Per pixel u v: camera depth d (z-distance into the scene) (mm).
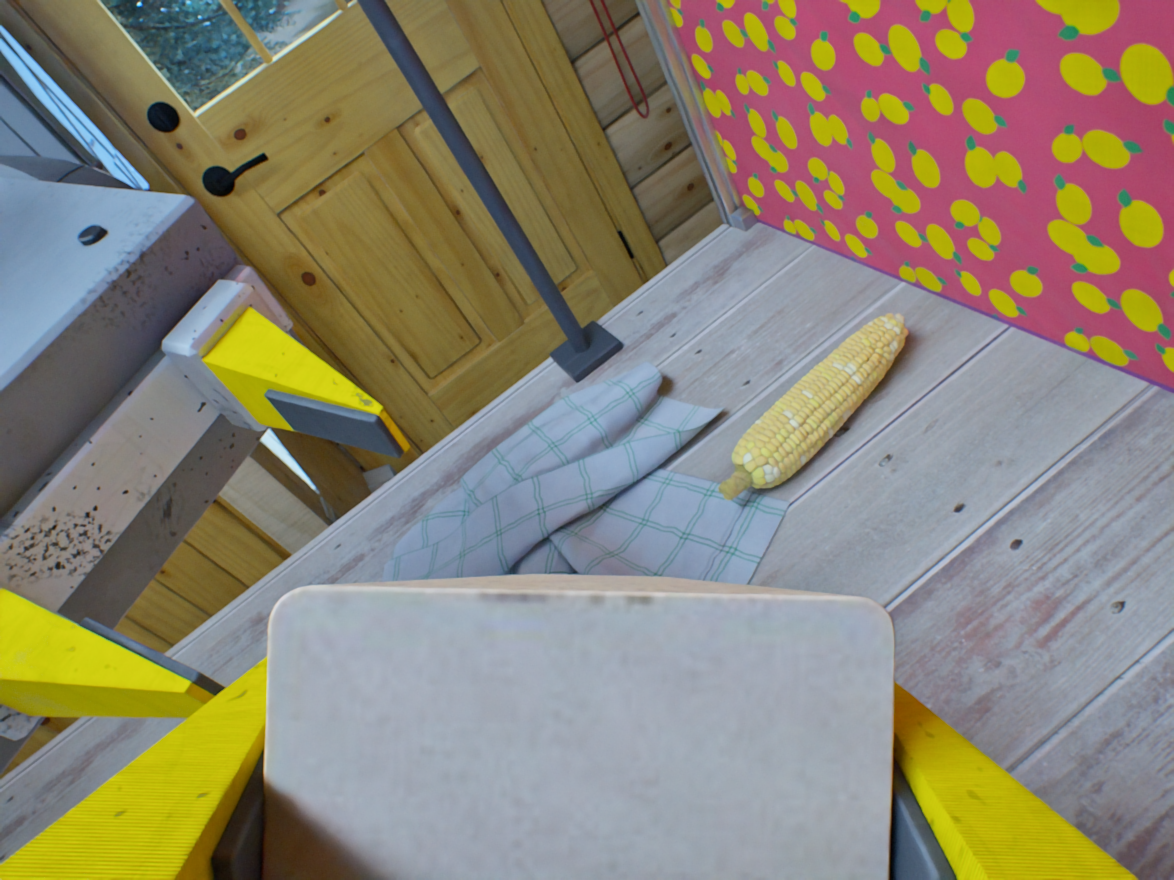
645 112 2016
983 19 439
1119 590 442
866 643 76
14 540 161
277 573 811
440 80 1753
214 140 1617
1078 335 541
